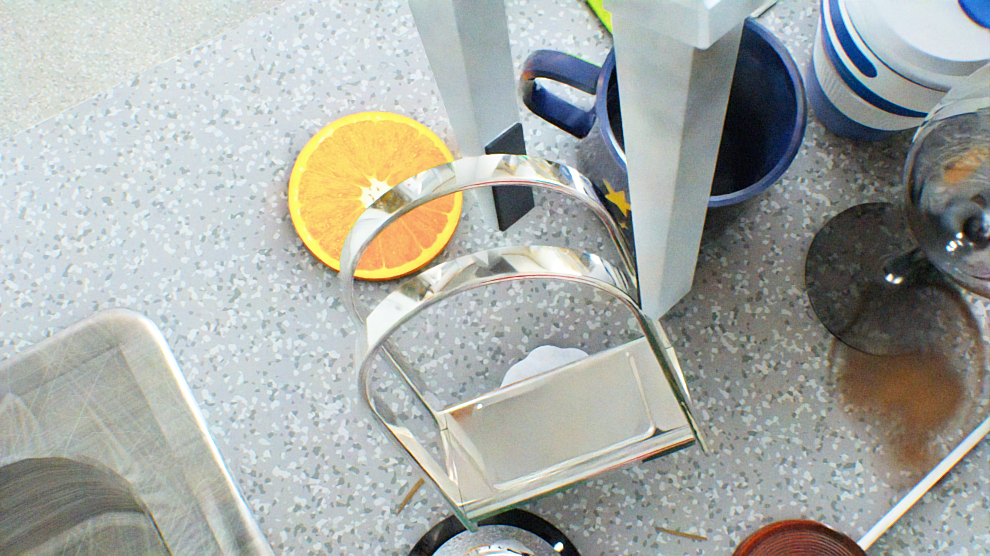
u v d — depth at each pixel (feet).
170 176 1.929
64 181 1.921
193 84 1.961
